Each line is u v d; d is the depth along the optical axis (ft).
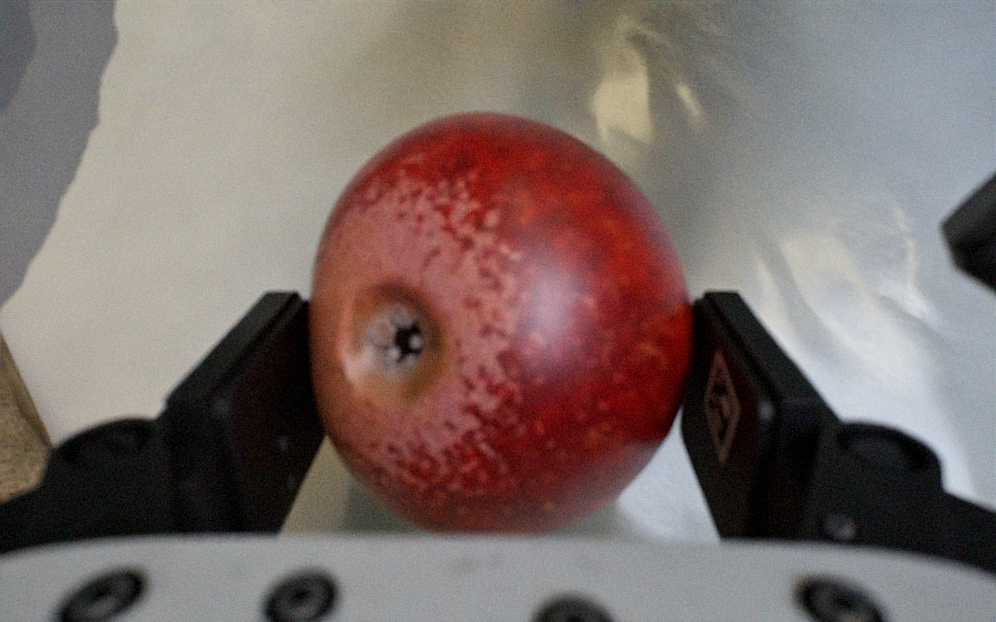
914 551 0.209
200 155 0.723
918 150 0.687
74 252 0.696
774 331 0.640
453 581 0.166
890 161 0.685
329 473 0.620
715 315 0.362
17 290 0.686
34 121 0.742
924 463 0.256
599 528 0.596
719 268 0.661
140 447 0.278
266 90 0.743
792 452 0.283
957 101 0.701
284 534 0.607
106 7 0.782
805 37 0.732
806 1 0.745
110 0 0.785
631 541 0.182
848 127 0.699
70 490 0.242
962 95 0.702
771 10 0.743
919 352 0.629
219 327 0.666
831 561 0.175
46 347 0.668
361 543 0.183
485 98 0.728
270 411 0.339
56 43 0.770
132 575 0.169
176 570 0.174
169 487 0.250
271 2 0.776
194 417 0.285
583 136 0.710
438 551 0.178
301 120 0.730
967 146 0.686
